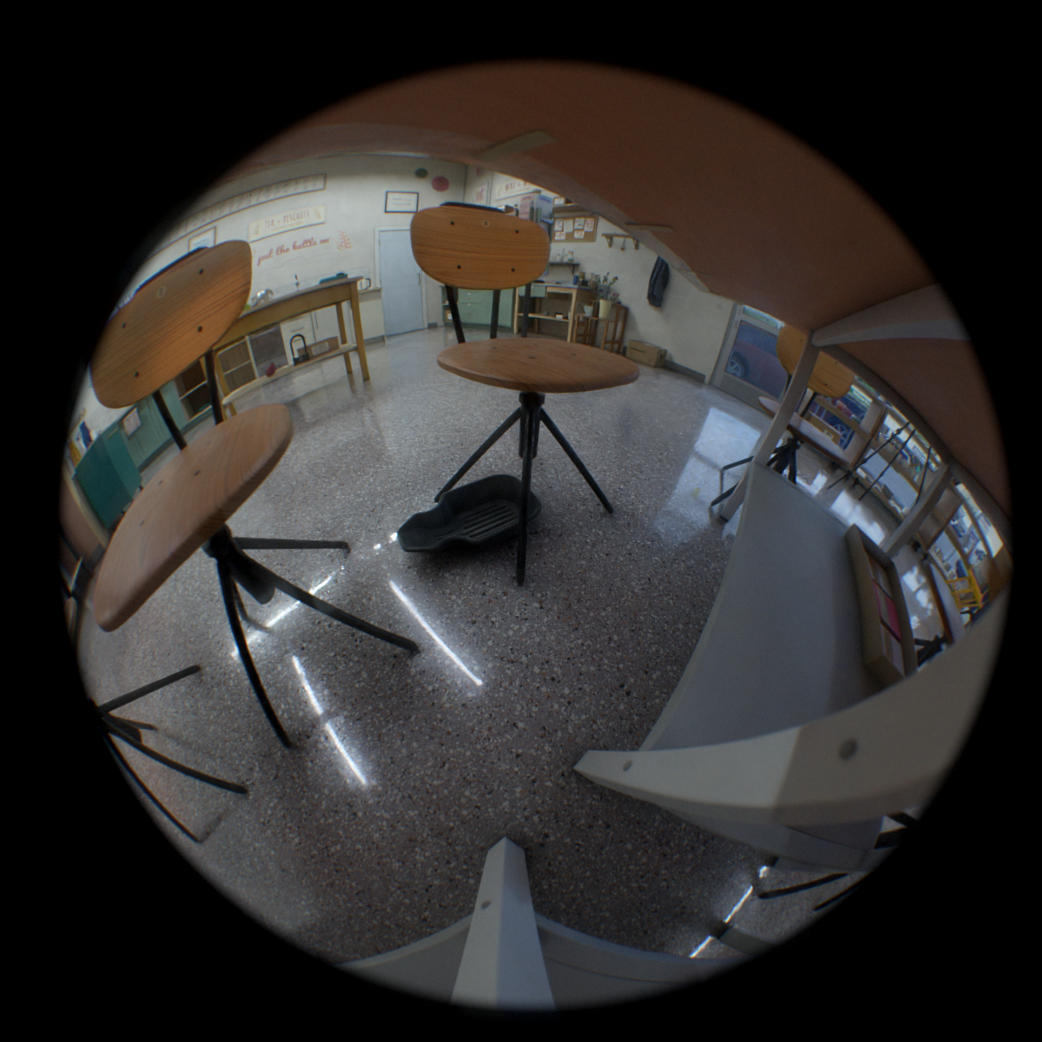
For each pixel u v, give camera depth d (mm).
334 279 1102
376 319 2967
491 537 657
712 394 2305
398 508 803
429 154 66
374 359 2317
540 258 496
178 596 424
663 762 171
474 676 503
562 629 591
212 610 451
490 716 452
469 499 803
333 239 1773
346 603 571
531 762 398
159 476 159
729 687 266
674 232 216
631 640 580
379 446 1049
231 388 2037
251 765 244
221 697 313
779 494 595
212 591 489
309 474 902
